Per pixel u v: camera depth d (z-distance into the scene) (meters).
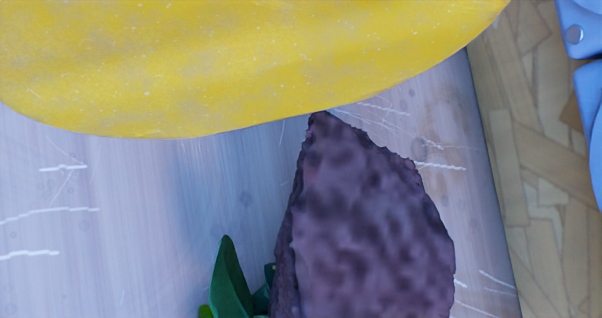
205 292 0.273
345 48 0.109
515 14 0.335
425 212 0.229
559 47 0.315
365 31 0.107
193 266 0.273
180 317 0.266
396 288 0.206
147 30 0.098
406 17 0.106
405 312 0.203
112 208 0.262
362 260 0.206
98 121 0.112
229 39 0.104
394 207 0.223
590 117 0.241
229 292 0.234
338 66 0.112
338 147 0.226
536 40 0.325
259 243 0.288
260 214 0.291
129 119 0.113
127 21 0.096
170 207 0.273
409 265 0.213
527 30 0.329
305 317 0.189
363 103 0.327
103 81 0.106
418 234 0.221
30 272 0.244
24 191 0.249
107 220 0.260
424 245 0.220
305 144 0.224
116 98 0.109
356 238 0.210
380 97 0.333
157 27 0.098
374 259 0.208
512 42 0.338
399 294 0.205
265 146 0.298
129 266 0.261
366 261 0.207
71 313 0.248
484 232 0.347
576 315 0.318
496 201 0.354
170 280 0.267
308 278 0.195
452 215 0.339
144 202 0.268
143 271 0.263
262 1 0.097
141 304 0.260
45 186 0.252
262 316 0.252
